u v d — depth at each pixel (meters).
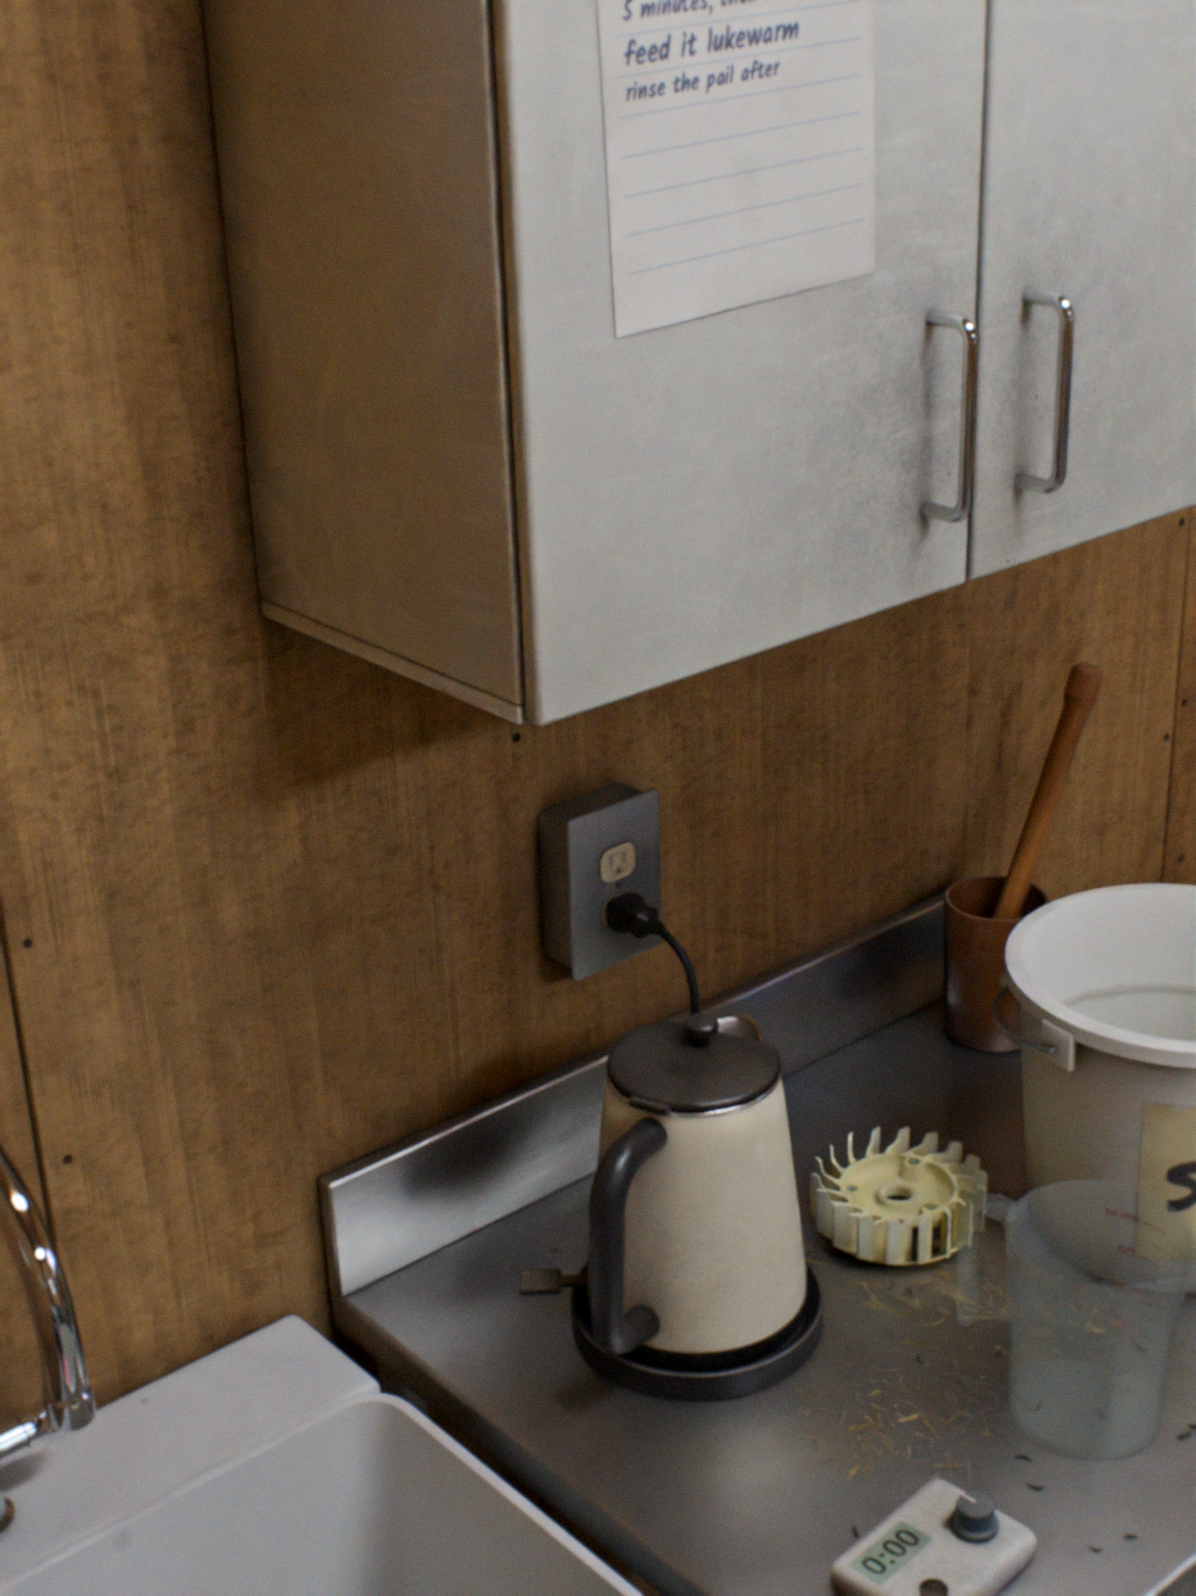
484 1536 1.448
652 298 1.168
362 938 1.545
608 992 1.728
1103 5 1.337
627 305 1.158
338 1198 1.578
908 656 1.849
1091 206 1.386
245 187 1.276
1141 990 1.725
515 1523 1.413
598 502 1.186
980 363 1.361
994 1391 1.493
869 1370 1.518
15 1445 1.389
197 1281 1.538
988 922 1.851
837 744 1.822
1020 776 2.005
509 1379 1.521
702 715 1.706
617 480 1.191
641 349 1.175
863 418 1.305
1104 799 2.107
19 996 1.375
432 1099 1.636
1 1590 1.349
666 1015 1.781
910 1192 1.659
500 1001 1.653
